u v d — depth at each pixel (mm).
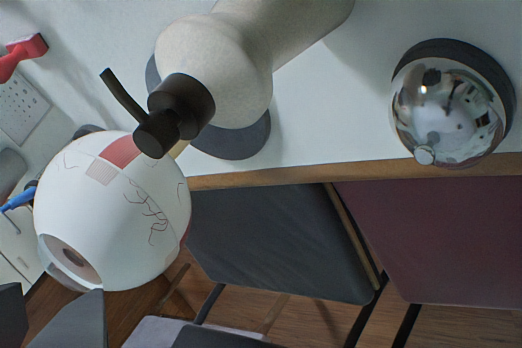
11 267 2080
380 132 424
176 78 282
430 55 331
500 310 1642
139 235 410
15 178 824
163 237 422
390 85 384
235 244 1215
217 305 2797
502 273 817
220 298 2718
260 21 293
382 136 426
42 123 713
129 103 272
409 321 1019
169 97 279
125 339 2706
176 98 276
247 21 291
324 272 1104
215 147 535
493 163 381
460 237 817
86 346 73
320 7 311
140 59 515
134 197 403
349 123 436
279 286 1244
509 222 735
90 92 601
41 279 2464
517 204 704
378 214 890
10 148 826
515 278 807
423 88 324
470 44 320
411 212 842
